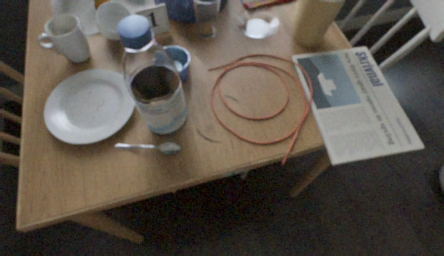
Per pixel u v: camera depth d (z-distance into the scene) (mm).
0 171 1279
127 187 517
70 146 554
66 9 740
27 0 1065
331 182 1298
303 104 618
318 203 1249
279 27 734
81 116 580
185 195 1250
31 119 581
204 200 1242
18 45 1217
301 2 615
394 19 1835
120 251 1131
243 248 1150
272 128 586
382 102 613
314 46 704
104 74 623
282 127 588
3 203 1210
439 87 1589
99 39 696
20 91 1432
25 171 526
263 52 689
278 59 679
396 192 1283
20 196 504
